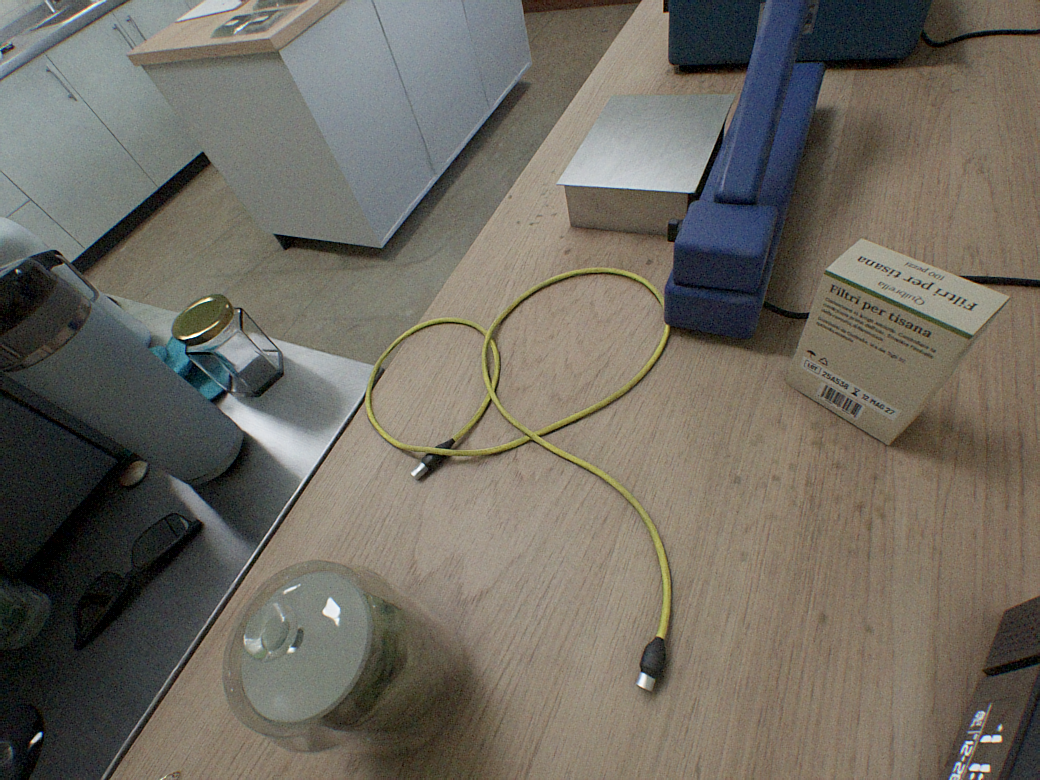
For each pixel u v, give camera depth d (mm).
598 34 3011
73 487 525
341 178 1824
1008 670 280
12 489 478
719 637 343
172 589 464
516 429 478
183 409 465
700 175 532
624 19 3051
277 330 2080
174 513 509
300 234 2246
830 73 694
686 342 490
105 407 412
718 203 434
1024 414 379
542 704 344
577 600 378
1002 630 299
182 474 499
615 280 559
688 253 418
